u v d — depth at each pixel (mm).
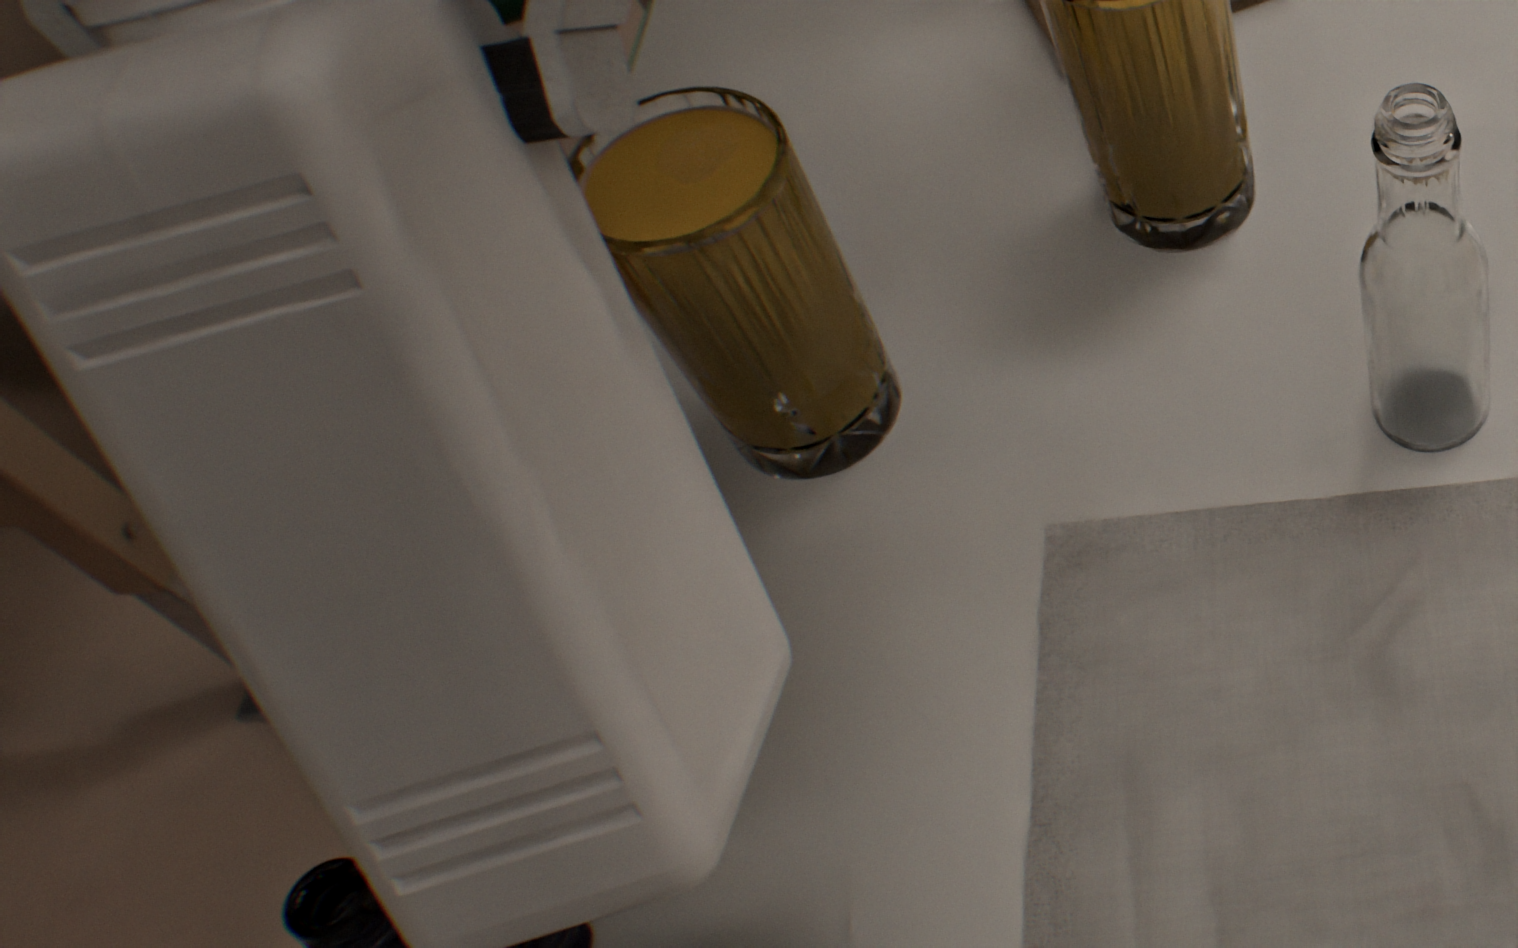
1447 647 588
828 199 720
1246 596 601
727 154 551
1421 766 561
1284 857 543
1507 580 604
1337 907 533
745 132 557
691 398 658
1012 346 671
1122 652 588
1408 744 566
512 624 257
